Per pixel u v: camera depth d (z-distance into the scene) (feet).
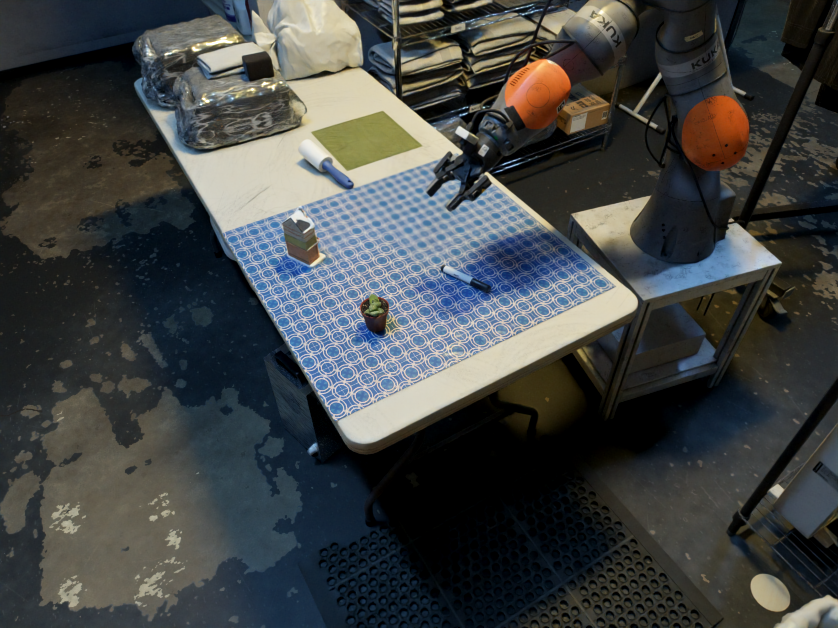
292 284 5.005
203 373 7.487
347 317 4.744
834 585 5.684
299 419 6.325
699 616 5.474
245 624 5.513
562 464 6.542
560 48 4.344
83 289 8.532
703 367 6.879
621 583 5.689
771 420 6.926
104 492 6.417
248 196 5.856
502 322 4.688
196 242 9.203
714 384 7.158
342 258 5.218
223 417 7.043
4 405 7.195
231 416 7.051
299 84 7.421
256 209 5.714
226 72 6.409
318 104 7.075
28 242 9.251
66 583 5.780
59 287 8.565
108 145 11.119
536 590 5.685
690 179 5.535
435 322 4.696
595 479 6.426
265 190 5.920
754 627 5.445
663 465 6.555
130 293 8.466
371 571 5.823
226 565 5.878
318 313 4.777
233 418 7.032
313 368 4.402
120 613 5.590
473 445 6.751
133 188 10.185
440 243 5.339
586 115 10.148
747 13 14.929
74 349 7.777
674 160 5.582
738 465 6.544
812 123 11.352
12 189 10.207
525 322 4.685
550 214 9.568
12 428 6.975
